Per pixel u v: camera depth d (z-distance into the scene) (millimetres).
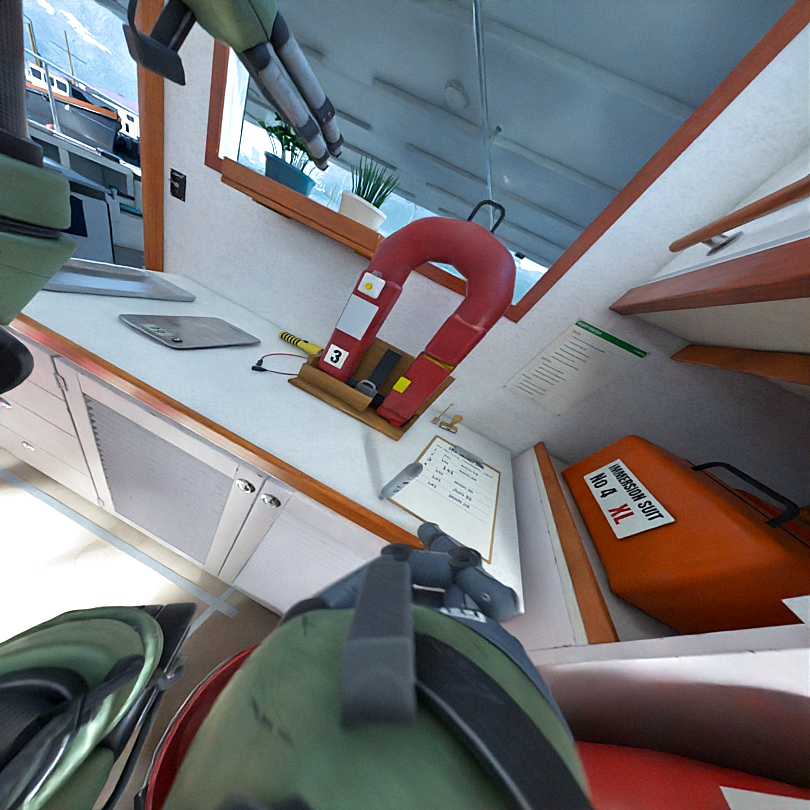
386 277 467
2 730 83
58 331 431
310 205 535
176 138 690
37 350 431
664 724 300
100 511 820
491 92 1106
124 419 458
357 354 571
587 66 823
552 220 1834
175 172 731
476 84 1104
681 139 433
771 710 233
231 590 794
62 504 794
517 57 879
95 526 784
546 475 621
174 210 794
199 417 383
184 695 601
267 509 451
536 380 702
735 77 390
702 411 619
